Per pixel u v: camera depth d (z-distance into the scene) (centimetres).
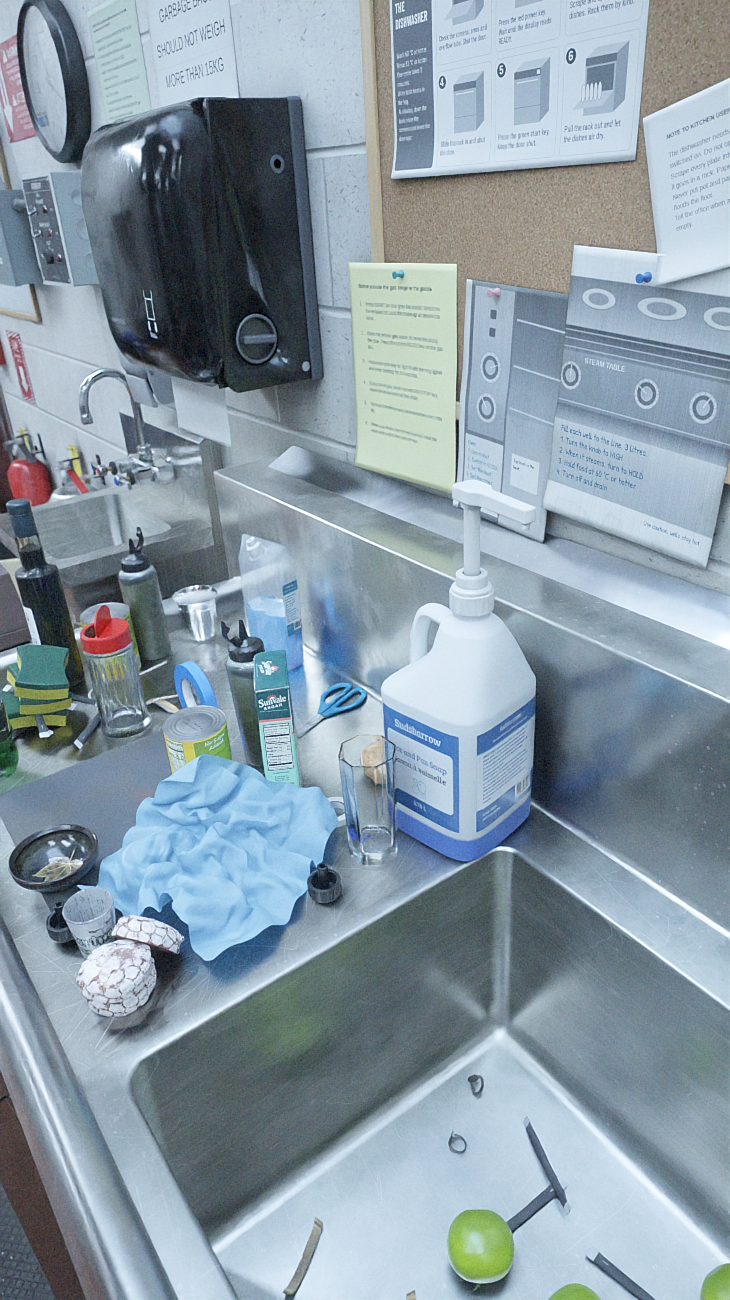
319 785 106.3
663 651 81.6
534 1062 103.9
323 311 125.7
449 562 104.0
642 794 85.8
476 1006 104.8
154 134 106.6
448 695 84.1
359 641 123.1
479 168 91.1
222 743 100.8
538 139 84.2
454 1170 93.7
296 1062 87.1
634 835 88.8
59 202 172.8
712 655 80.4
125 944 79.6
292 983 82.1
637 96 74.5
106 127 120.6
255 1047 82.3
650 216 77.3
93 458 240.8
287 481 137.5
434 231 100.2
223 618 150.3
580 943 89.4
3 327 272.9
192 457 171.9
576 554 97.9
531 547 102.3
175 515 182.9
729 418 77.2
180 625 147.3
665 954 80.2
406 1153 95.6
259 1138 88.2
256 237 116.6
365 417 122.5
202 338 117.6
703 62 69.1
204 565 180.1
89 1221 57.7
